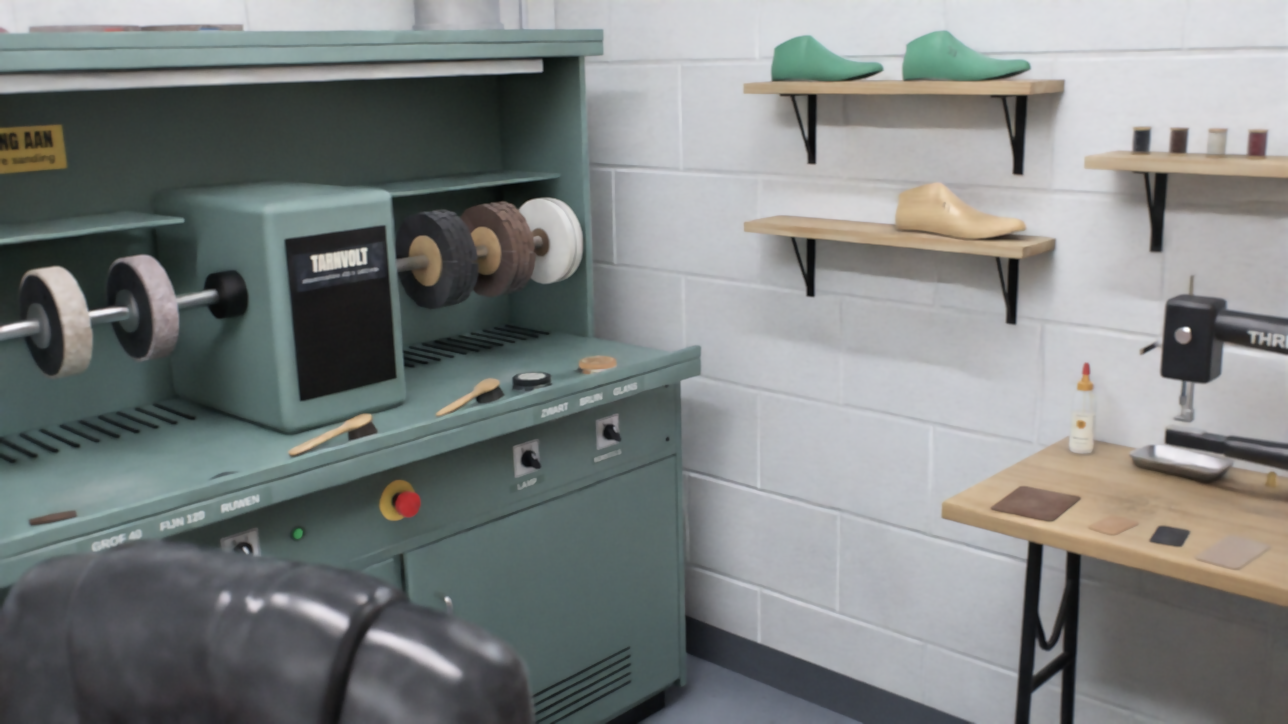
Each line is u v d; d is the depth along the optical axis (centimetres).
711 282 286.1
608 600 262.9
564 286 286.5
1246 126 201.8
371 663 89.7
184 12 236.5
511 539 239.7
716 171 279.1
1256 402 209.0
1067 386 231.5
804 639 287.7
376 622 91.5
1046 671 216.8
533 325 296.6
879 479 264.6
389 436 207.6
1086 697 241.6
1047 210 227.6
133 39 193.0
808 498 278.8
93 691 97.2
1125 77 213.4
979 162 234.9
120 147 227.2
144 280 197.6
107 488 191.4
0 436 219.4
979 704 258.4
